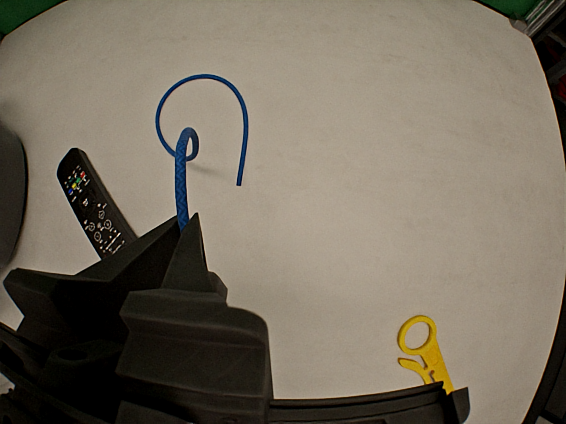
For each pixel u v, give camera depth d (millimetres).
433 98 301
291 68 306
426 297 274
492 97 302
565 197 283
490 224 282
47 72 321
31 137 306
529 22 286
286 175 291
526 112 300
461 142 294
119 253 88
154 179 293
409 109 299
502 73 307
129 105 305
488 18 322
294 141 295
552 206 282
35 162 301
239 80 305
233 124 299
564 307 957
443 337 268
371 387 263
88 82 312
